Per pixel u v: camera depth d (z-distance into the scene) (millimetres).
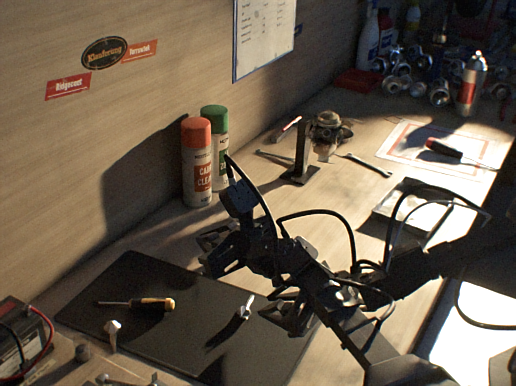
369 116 1842
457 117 1858
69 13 969
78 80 1030
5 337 862
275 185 1472
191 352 999
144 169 1276
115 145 1169
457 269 889
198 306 1094
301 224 1333
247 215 900
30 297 1089
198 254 1228
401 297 899
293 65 1768
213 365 977
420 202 1423
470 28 2649
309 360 996
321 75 1980
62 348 960
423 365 667
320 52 1915
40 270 1091
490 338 1229
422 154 1637
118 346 1005
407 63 2269
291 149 1638
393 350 694
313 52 1867
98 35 1040
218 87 1438
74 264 1169
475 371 1152
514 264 2707
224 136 1366
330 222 1343
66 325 1043
